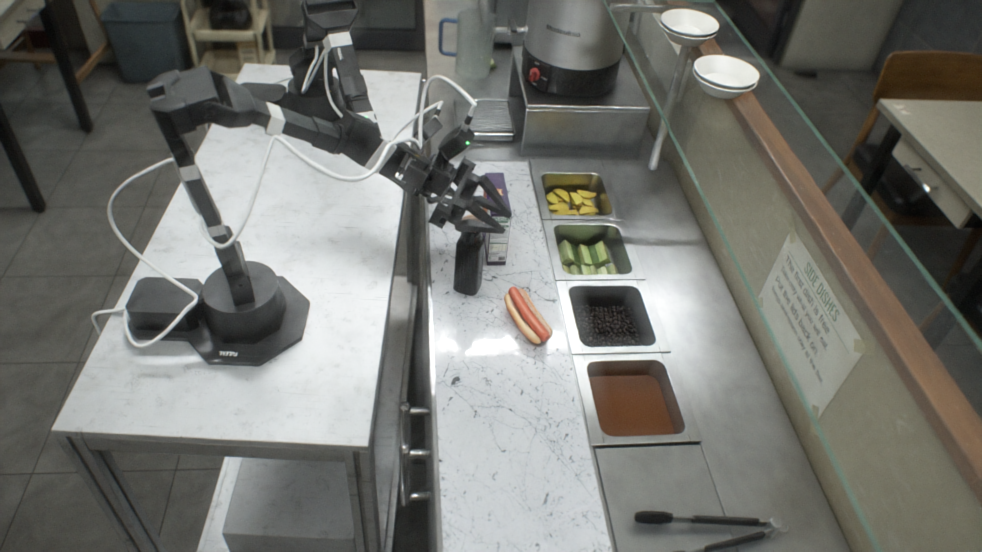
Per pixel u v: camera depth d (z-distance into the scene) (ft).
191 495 6.265
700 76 3.579
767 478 3.495
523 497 3.326
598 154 5.575
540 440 3.563
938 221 8.129
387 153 3.502
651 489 3.410
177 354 3.729
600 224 4.863
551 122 5.334
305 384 3.647
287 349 3.807
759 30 13.713
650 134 5.908
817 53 13.220
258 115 3.082
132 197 9.252
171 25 10.745
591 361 3.960
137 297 3.769
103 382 3.564
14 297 7.831
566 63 5.137
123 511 3.901
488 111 5.852
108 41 11.052
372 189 4.888
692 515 3.322
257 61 11.586
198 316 3.818
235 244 3.518
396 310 7.423
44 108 10.674
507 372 3.867
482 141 5.637
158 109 2.811
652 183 5.277
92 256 8.394
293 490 5.494
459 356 3.927
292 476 5.581
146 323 3.760
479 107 5.900
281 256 4.336
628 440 3.593
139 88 11.271
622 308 4.511
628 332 4.390
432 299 4.234
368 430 3.471
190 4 11.237
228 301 3.670
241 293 3.609
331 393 3.617
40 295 7.880
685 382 3.909
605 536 3.209
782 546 3.235
